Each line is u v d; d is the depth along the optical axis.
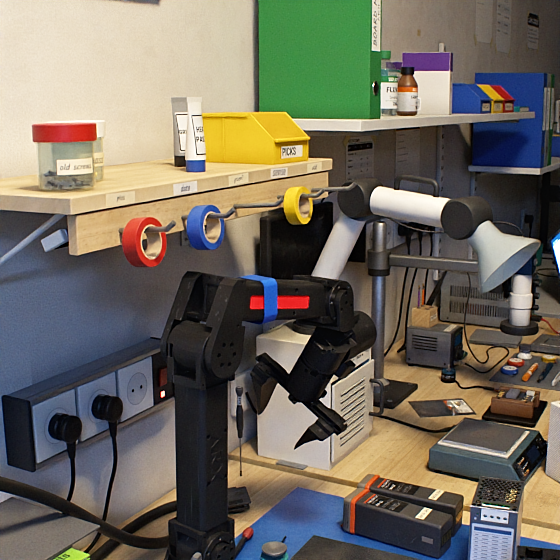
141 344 1.397
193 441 1.040
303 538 1.353
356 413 1.673
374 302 1.967
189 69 1.459
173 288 1.483
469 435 1.621
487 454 1.552
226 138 1.320
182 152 1.250
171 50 1.410
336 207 2.027
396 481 1.421
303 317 1.158
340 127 1.478
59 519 1.111
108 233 0.938
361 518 1.347
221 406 1.047
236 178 1.154
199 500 1.048
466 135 2.873
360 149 2.113
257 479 1.572
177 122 1.241
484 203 1.409
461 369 2.203
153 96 1.381
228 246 1.626
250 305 1.068
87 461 1.323
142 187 0.980
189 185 1.060
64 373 1.248
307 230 1.791
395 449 1.704
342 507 1.457
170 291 1.476
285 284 1.120
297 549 1.319
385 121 1.551
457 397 1.997
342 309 1.205
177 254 1.484
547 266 3.537
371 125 1.497
